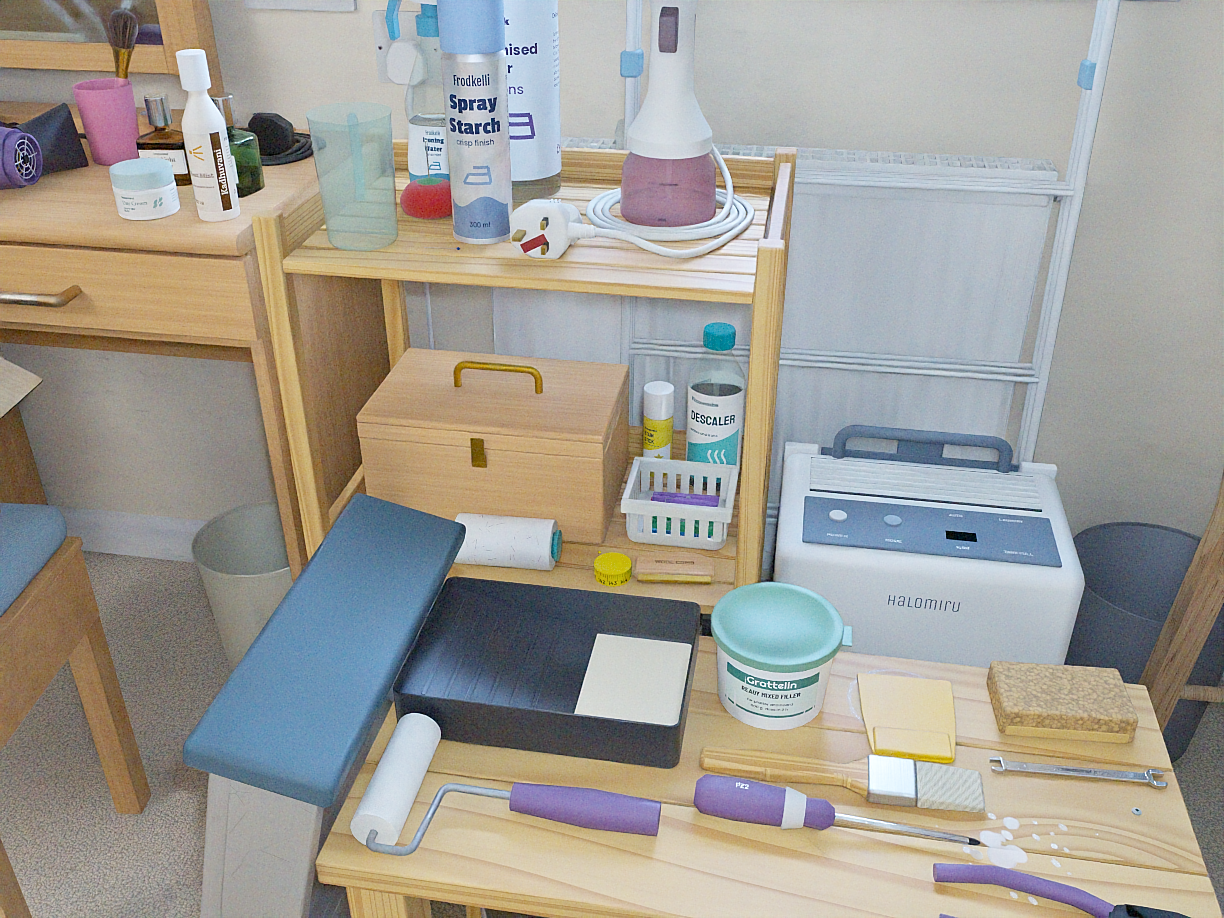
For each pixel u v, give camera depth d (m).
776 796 0.798
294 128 1.408
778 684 0.860
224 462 1.831
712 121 1.423
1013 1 1.296
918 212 1.349
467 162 1.007
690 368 1.506
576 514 1.195
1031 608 1.120
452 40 0.957
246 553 1.708
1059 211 1.312
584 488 1.176
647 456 1.314
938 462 1.291
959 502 1.207
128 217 1.191
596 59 1.409
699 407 1.244
